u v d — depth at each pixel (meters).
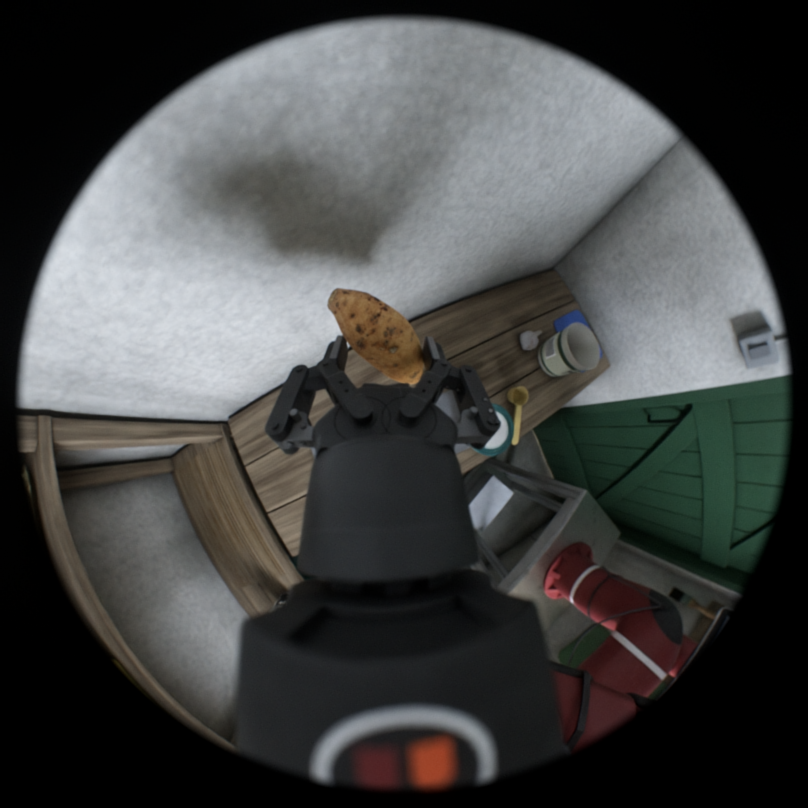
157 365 0.185
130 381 0.164
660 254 0.247
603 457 0.797
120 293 0.086
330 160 0.111
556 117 0.090
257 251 0.161
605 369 0.541
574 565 0.384
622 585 0.242
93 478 0.173
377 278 0.309
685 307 0.247
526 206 0.252
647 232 0.246
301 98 0.053
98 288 0.064
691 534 0.345
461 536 0.055
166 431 0.276
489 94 0.073
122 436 0.178
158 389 0.218
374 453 0.064
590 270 0.463
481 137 0.122
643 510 0.599
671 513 0.448
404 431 0.101
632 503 0.662
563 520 0.455
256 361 0.339
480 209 0.238
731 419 0.205
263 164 0.088
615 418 0.668
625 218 0.275
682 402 0.337
